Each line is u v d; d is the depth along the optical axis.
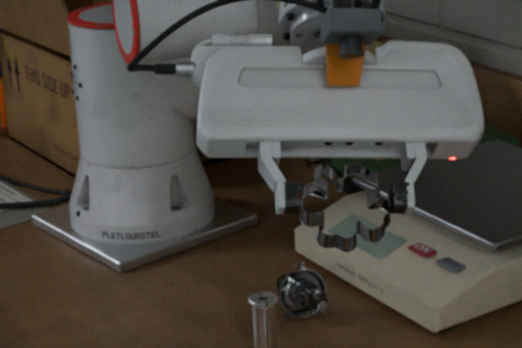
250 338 0.939
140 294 1.024
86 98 1.087
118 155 1.091
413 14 1.477
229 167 1.331
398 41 0.801
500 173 1.084
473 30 1.384
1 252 1.124
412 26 1.488
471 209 1.003
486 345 0.910
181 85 1.082
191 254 1.102
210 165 1.340
